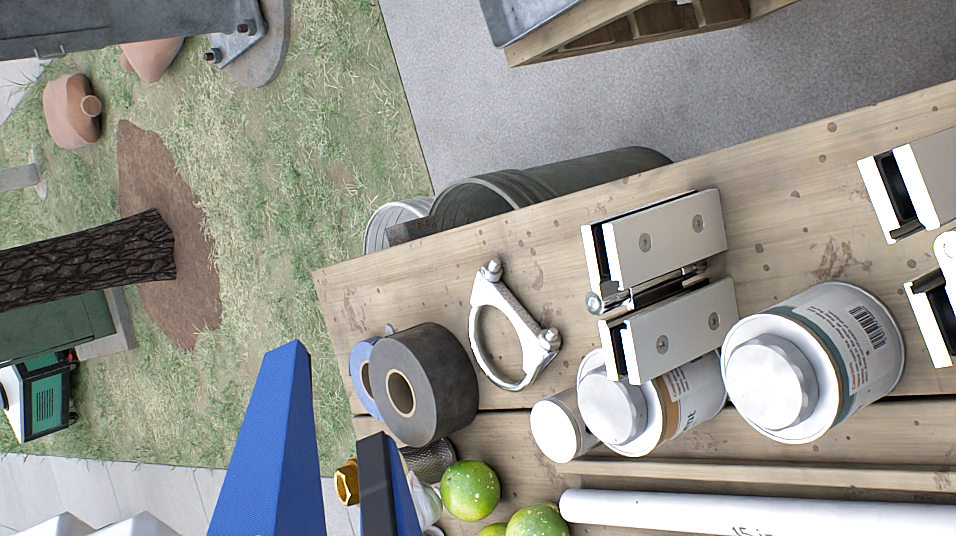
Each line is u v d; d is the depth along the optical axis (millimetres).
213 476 3733
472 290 842
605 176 1544
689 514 693
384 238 1956
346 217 2534
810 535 615
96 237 3363
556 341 784
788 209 600
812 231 590
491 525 887
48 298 3275
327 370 2808
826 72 1387
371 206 2428
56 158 4336
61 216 4493
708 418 681
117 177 3790
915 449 573
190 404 3779
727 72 1515
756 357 541
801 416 530
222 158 3016
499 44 1170
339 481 924
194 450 3859
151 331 3922
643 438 646
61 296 3305
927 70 1277
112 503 4978
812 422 539
